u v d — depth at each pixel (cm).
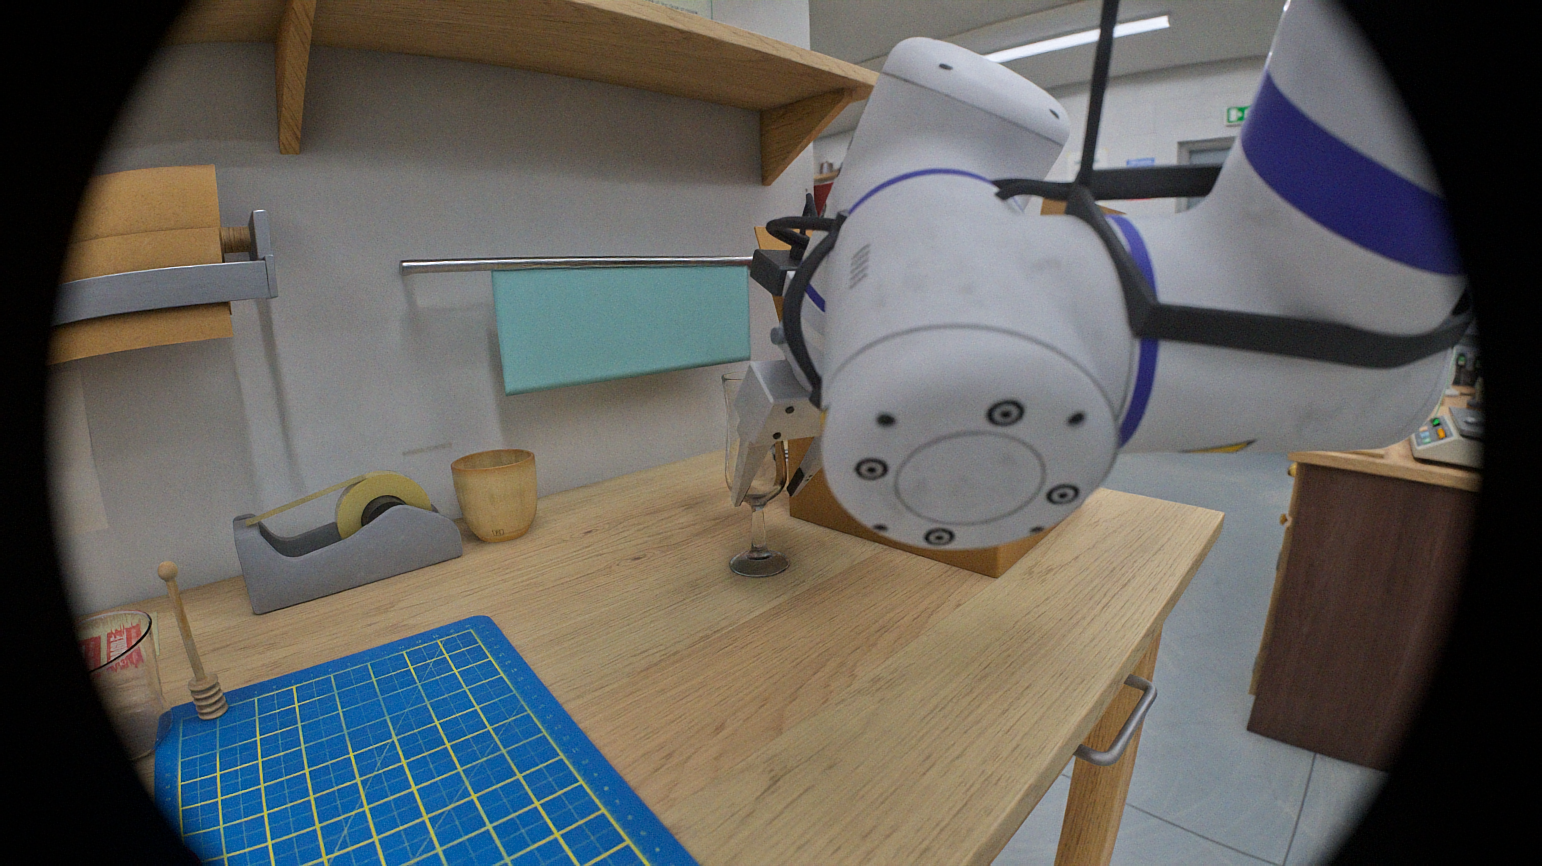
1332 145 15.1
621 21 57.6
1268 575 219.6
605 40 62.1
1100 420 18.6
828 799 30.6
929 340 18.8
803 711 37.5
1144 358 20.8
